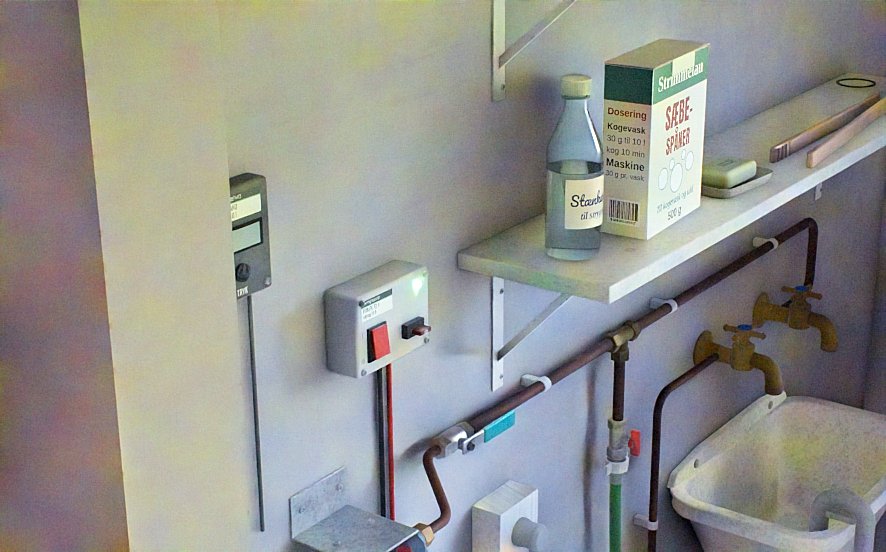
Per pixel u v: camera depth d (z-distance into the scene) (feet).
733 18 7.164
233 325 3.092
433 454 5.646
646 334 7.110
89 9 2.633
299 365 5.082
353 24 4.950
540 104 5.960
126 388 2.886
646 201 5.751
